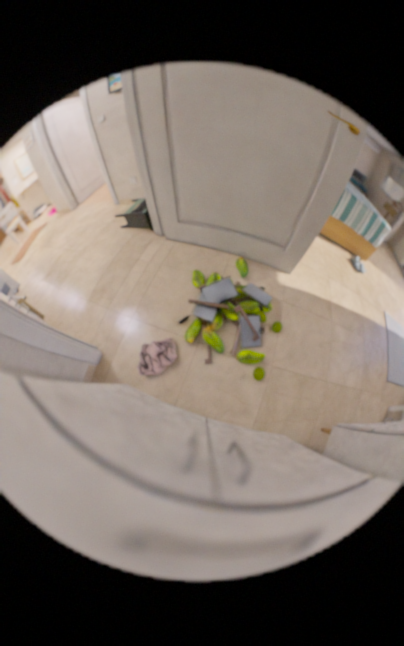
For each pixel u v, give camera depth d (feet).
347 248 3.494
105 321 2.824
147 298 2.973
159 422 1.104
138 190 3.813
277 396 2.299
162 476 0.434
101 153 2.339
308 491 0.337
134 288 3.064
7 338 0.792
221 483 0.471
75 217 4.551
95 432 0.545
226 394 2.354
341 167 0.744
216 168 1.639
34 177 3.506
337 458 1.130
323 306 2.867
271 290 2.998
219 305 2.466
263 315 2.608
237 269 3.108
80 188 4.445
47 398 0.532
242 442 1.154
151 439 0.757
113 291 3.059
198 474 0.522
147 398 1.735
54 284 3.253
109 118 1.133
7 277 2.712
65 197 4.056
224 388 2.389
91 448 0.414
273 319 2.781
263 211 2.087
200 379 2.449
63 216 4.845
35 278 3.440
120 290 3.060
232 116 0.745
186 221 2.875
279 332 2.691
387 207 3.029
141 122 0.956
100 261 3.400
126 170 3.074
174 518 0.207
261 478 0.537
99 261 3.403
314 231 1.943
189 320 2.801
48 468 0.167
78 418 0.572
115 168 2.980
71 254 3.625
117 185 3.652
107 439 0.544
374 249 2.727
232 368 2.499
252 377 2.435
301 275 3.147
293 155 1.010
